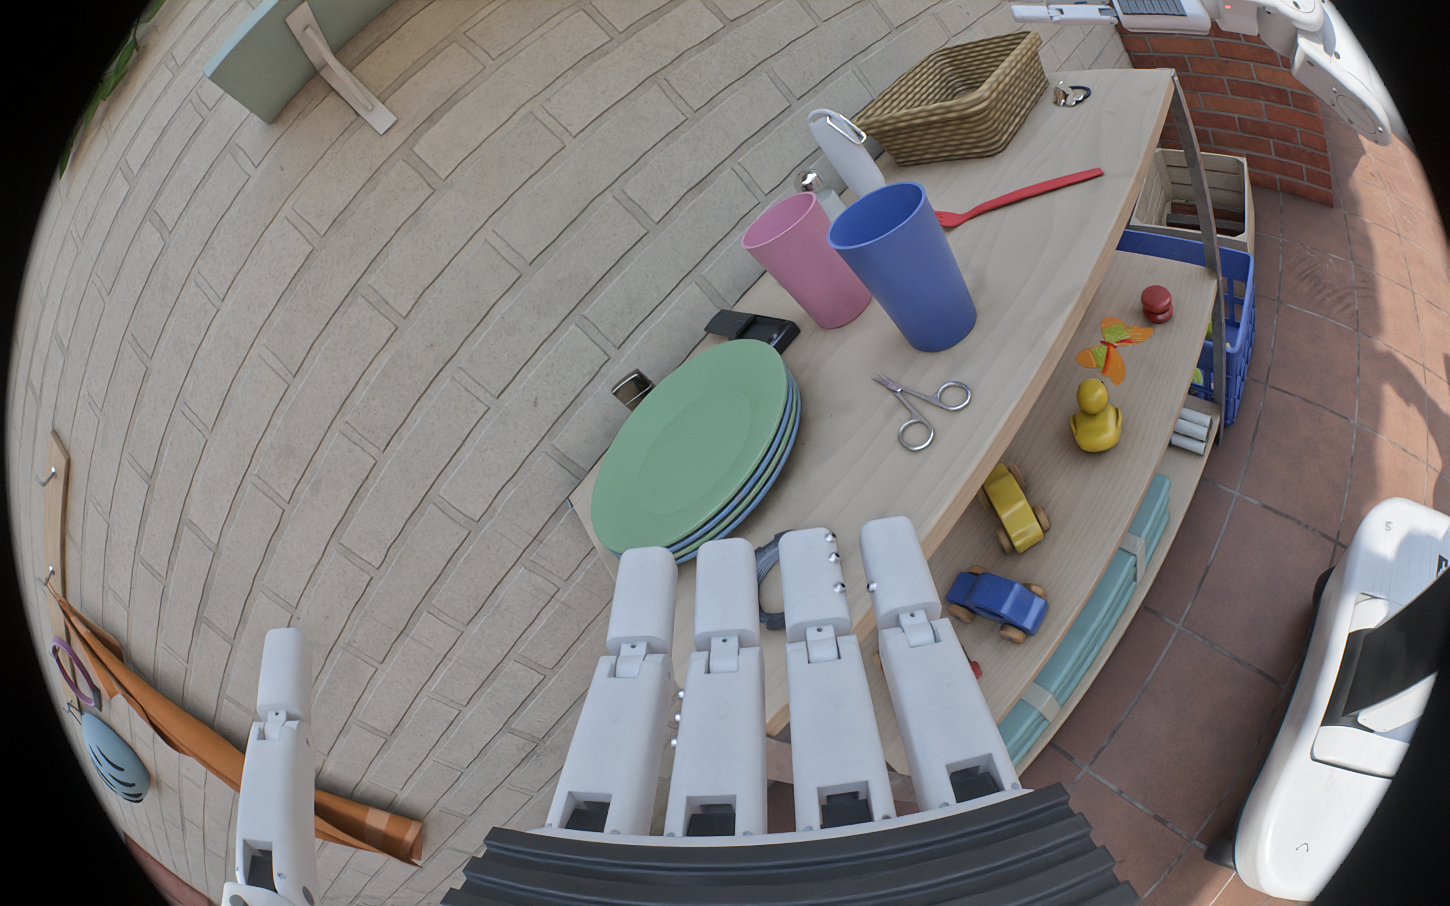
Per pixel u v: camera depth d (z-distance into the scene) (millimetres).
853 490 345
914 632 102
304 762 64
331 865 541
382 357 473
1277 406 688
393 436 501
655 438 503
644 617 115
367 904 598
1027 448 652
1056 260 341
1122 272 687
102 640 228
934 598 108
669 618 120
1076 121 426
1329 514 490
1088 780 623
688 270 612
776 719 280
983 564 601
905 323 360
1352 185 522
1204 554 702
